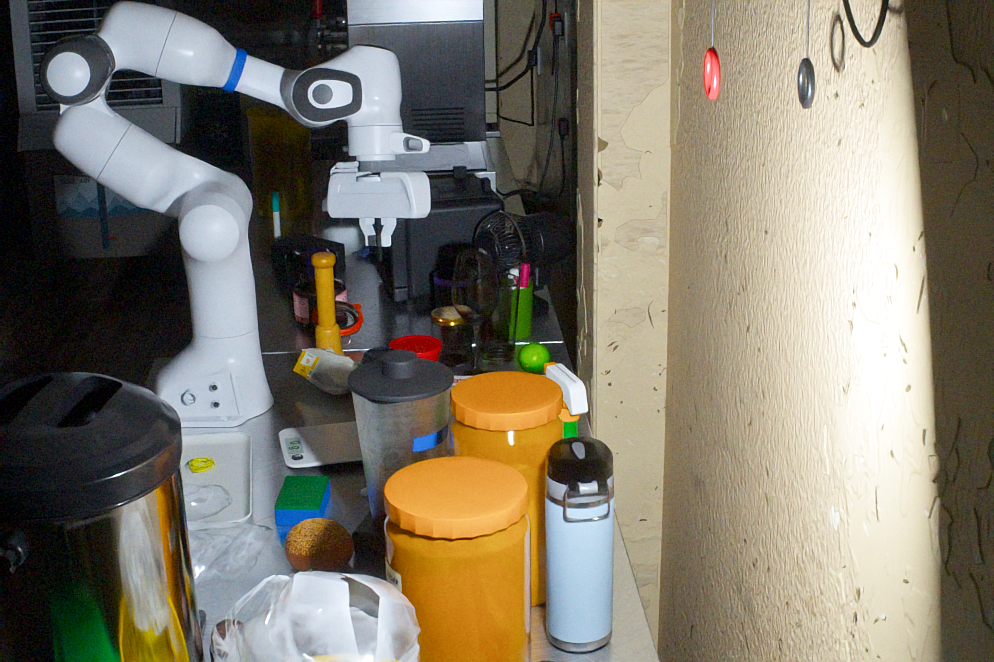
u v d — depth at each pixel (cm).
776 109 158.5
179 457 141.5
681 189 218.3
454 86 393.5
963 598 105.7
